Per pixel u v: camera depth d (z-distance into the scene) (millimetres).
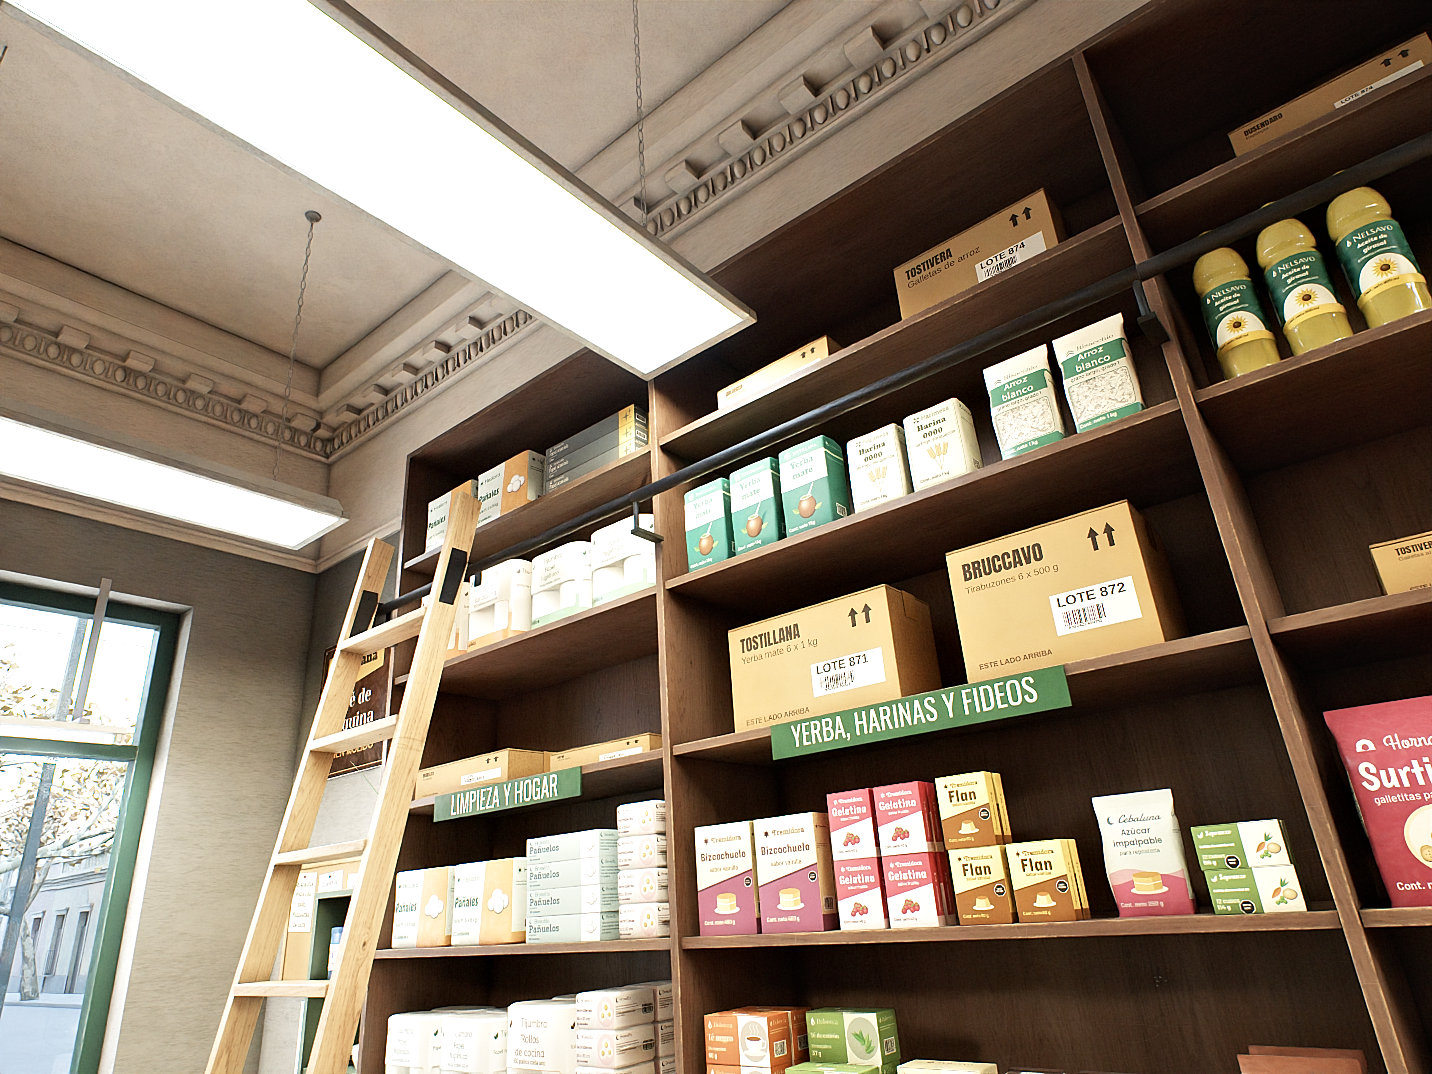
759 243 1882
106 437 2116
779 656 1668
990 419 1814
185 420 3416
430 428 3363
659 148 2590
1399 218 1398
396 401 3539
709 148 2531
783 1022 1448
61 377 3116
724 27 2411
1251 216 1154
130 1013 2740
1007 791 1594
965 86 2106
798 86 2325
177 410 3383
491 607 2251
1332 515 1382
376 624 2390
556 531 1942
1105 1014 1404
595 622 1978
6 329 2988
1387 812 993
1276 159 1264
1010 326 1342
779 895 1464
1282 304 1210
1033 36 2016
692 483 1992
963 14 2114
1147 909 1166
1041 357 1440
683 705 1741
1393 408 1277
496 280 1641
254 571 3455
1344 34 1489
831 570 1760
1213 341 1268
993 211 1828
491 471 2373
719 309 1764
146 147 2655
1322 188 1107
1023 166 1718
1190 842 1390
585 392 2365
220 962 2972
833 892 1445
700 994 1548
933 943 1609
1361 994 1213
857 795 1418
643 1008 1685
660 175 2615
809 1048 1431
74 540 2999
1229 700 1407
